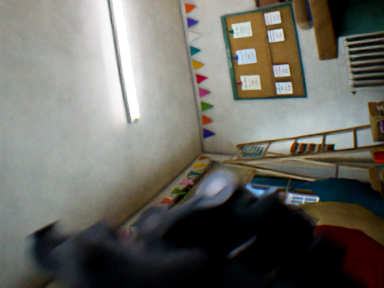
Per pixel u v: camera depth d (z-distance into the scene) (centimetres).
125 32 251.8
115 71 232.8
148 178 237.6
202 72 319.2
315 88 244.7
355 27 39.3
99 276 7.3
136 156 231.7
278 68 263.7
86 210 182.2
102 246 8.1
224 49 302.7
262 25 275.8
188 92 315.5
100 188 195.8
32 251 9.6
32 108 169.9
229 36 297.9
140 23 270.9
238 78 291.6
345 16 40.0
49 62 186.5
